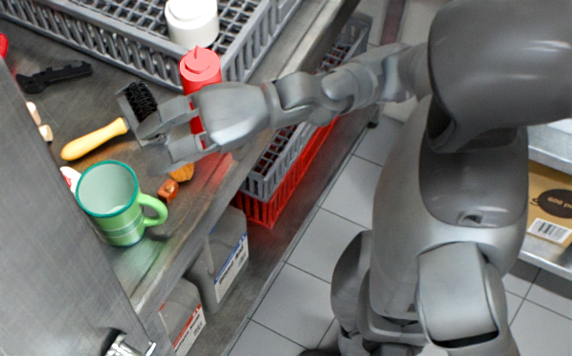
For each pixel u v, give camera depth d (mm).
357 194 1925
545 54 499
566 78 505
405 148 731
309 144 1717
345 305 1281
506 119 538
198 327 1615
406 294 790
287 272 1887
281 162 1559
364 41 1649
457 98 533
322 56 1098
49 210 552
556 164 1294
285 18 1074
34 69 1149
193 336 1616
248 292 1717
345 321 1378
